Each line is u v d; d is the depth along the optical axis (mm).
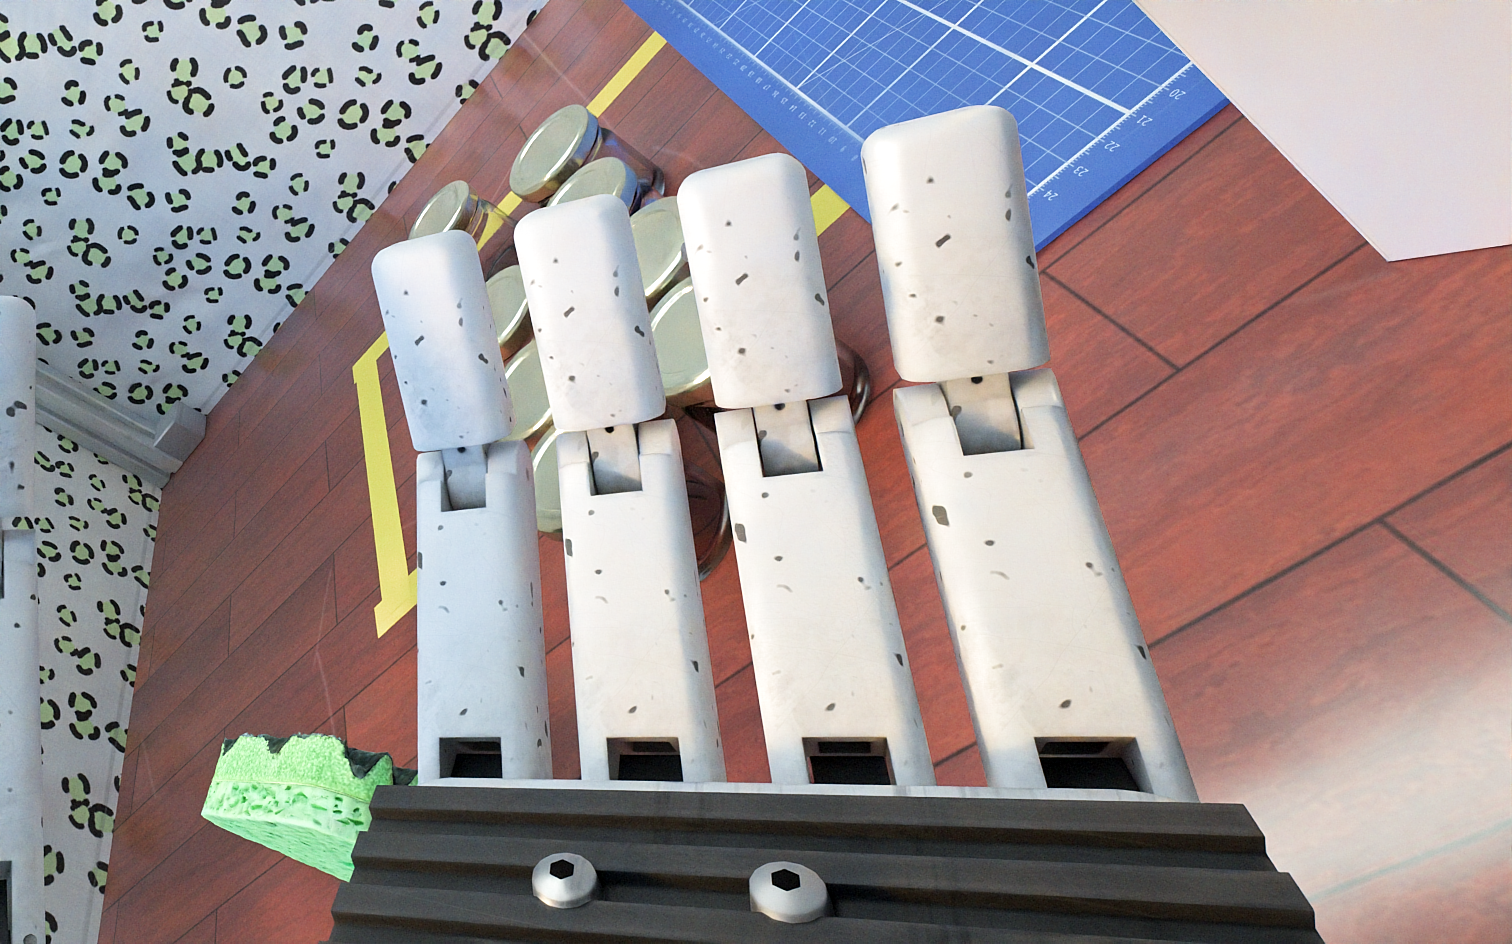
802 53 473
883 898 82
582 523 130
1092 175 316
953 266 112
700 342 346
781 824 91
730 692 339
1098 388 286
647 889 90
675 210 394
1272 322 257
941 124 110
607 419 131
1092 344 293
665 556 123
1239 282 268
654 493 127
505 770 121
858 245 389
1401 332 234
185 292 941
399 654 517
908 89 403
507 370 443
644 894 90
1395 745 202
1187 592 244
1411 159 217
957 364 114
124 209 897
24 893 108
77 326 966
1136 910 75
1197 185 290
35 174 882
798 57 474
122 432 986
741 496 122
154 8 800
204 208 893
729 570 365
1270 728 219
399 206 842
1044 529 106
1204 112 296
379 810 109
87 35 814
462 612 133
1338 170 226
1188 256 282
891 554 314
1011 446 115
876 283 372
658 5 619
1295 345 250
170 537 926
